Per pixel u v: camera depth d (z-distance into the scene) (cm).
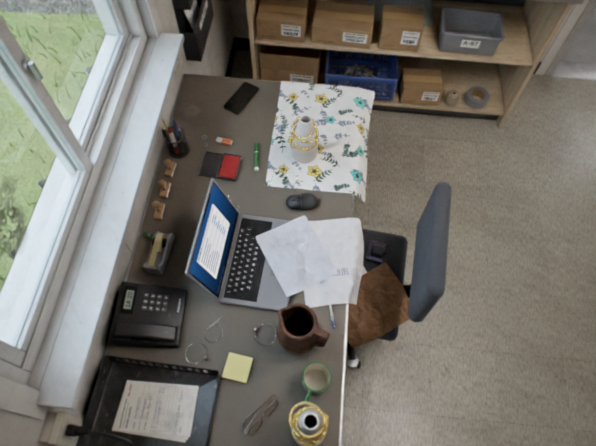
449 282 244.4
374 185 270.9
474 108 282.9
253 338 155.0
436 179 273.5
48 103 116.3
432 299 148.6
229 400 146.1
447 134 288.7
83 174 137.3
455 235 257.0
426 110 292.5
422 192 269.3
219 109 199.2
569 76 312.5
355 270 167.0
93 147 146.2
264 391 147.5
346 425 212.1
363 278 194.9
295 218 175.9
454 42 245.0
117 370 149.2
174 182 182.1
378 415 214.3
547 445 209.8
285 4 248.0
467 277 245.9
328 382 143.0
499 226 260.0
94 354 146.2
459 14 250.9
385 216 261.7
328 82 275.2
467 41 243.5
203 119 196.6
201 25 206.2
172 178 183.0
